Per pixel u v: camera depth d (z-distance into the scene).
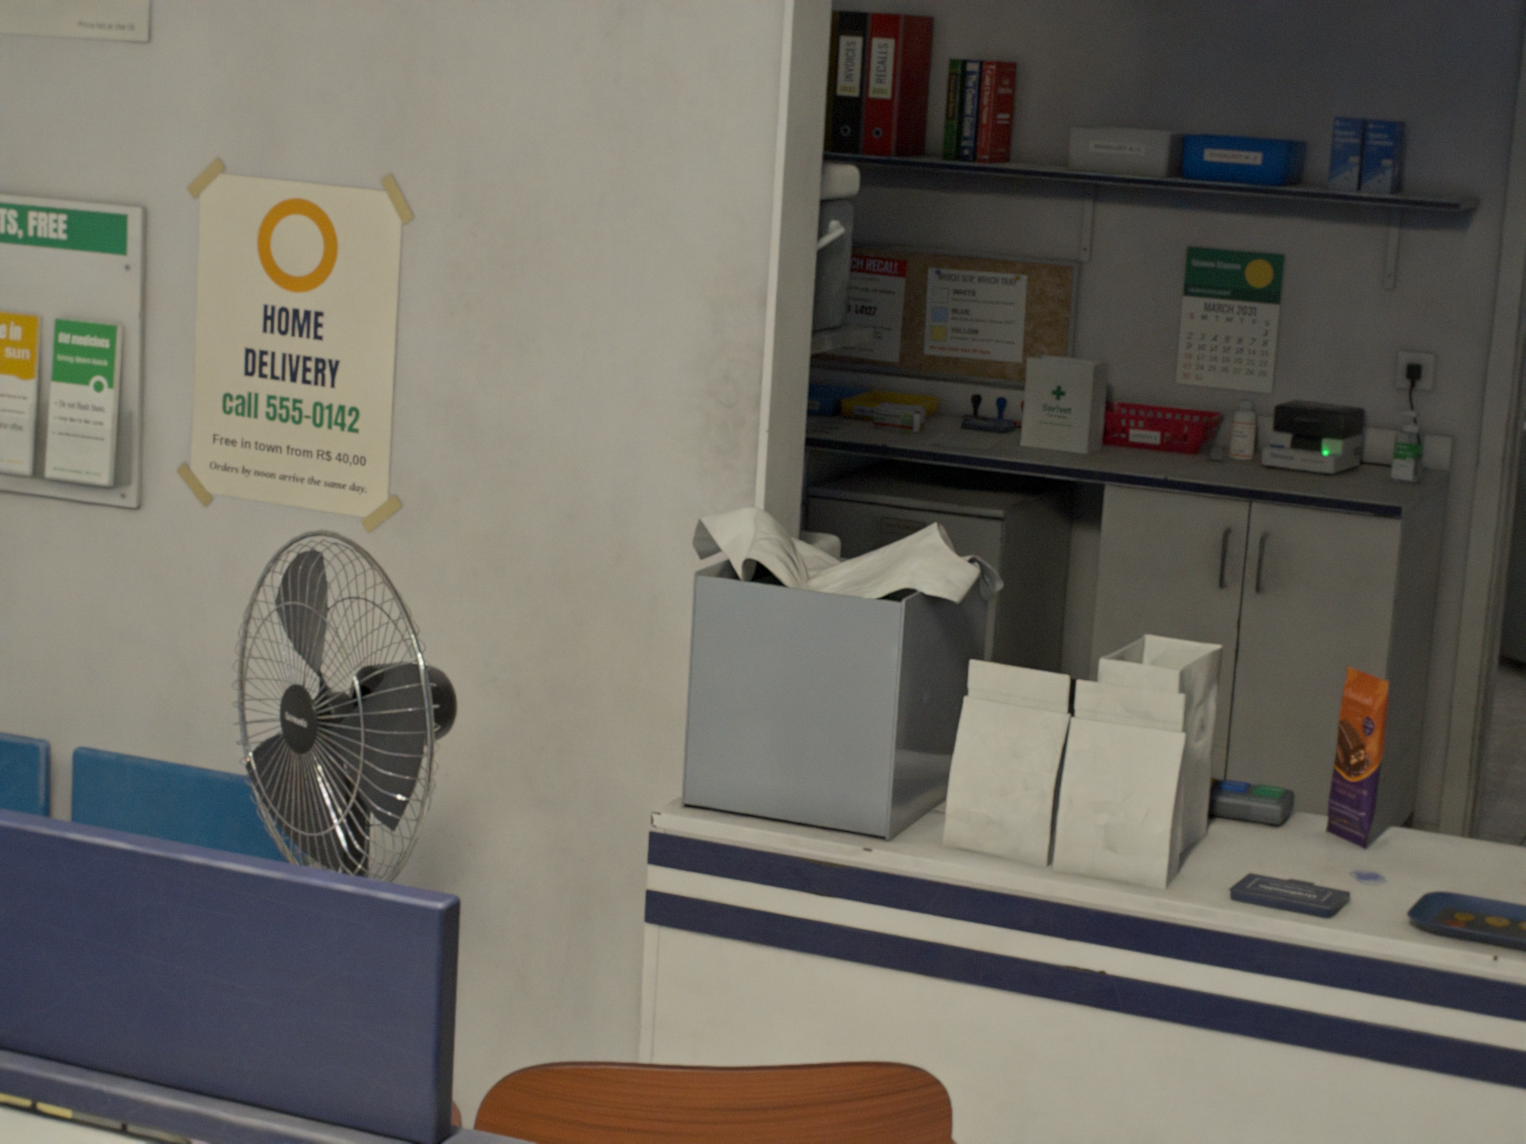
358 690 3.083
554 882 3.652
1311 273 6.560
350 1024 1.236
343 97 3.597
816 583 3.281
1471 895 3.034
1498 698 8.346
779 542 3.217
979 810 3.128
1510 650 8.834
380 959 1.225
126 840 1.273
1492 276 6.404
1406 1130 2.943
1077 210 6.750
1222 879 3.094
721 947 3.218
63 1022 1.296
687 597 3.517
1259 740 6.174
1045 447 6.471
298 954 1.241
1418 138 6.421
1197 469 6.285
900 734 3.152
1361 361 6.546
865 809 3.163
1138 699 3.056
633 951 3.622
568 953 3.660
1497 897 3.089
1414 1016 2.918
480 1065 3.737
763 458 3.437
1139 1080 3.048
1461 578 6.533
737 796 3.218
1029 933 3.068
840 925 3.151
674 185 3.440
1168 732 3.050
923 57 6.764
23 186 3.804
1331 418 6.339
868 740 3.149
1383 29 6.414
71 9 3.730
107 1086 1.278
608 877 3.620
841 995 3.169
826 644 3.150
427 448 3.627
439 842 3.709
